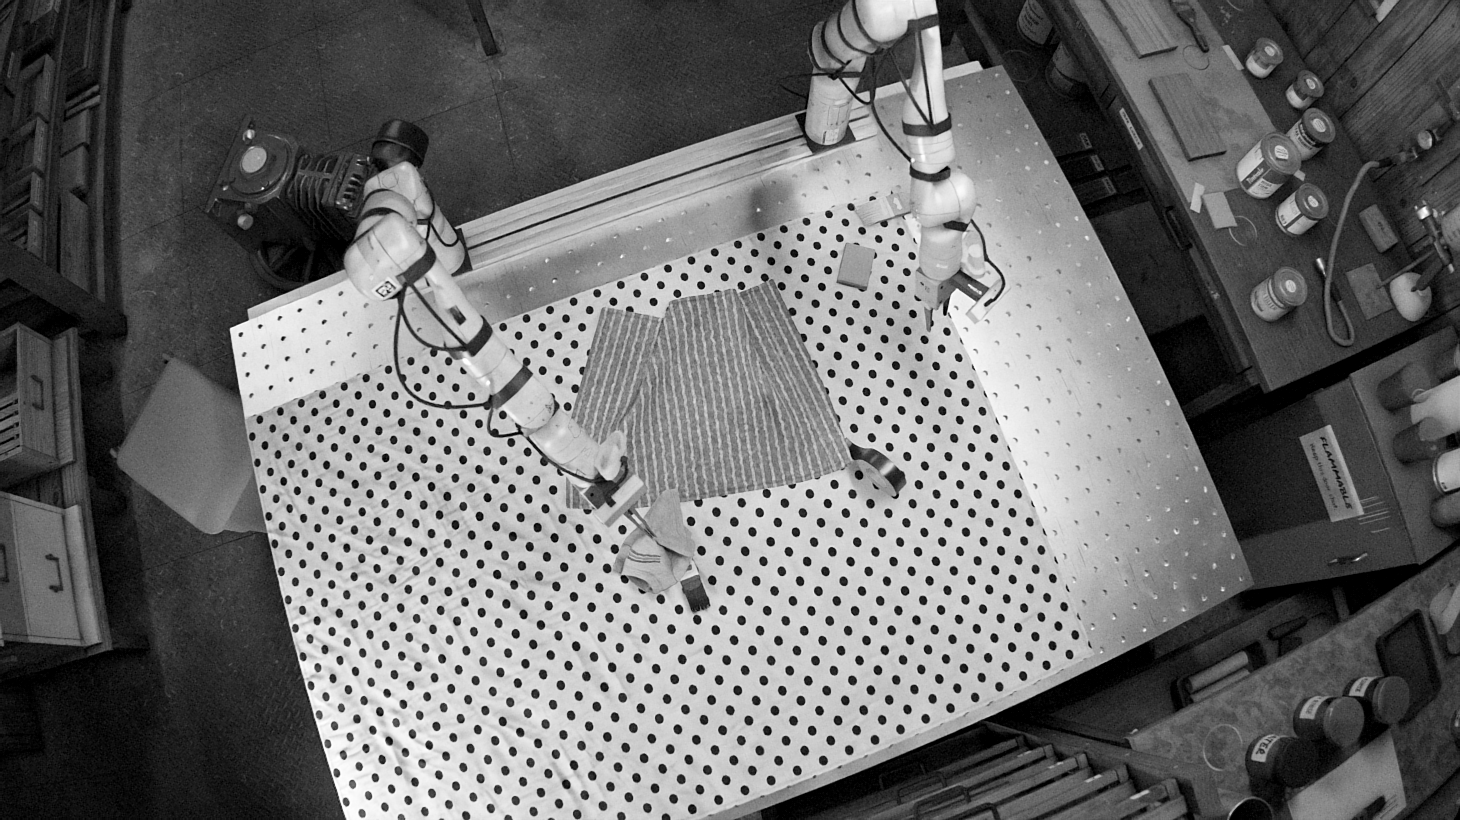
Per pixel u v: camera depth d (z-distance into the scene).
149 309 2.654
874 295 1.800
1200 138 1.796
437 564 1.661
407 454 1.719
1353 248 1.746
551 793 1.546
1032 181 1.872
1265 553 2.106
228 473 1.867
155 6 3.026
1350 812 1.378
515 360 1.284
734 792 1.545
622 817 1.534
